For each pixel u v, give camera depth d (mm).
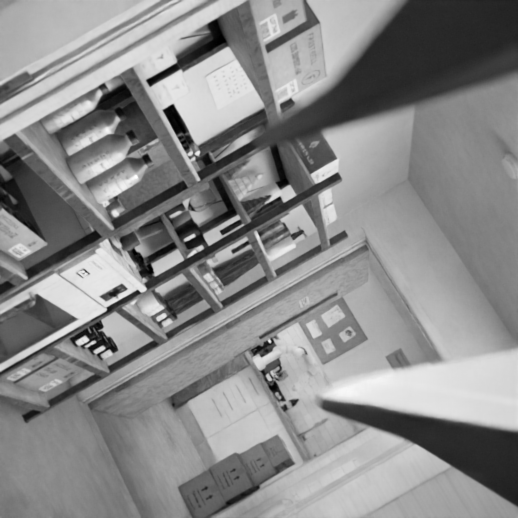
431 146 4683
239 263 5183
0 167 2878
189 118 3476
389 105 166
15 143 2179
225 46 3051
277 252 4289
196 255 3586
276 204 3860
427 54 145
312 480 5212
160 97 2503
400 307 8945
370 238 5519
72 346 3880
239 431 8626
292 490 5213
